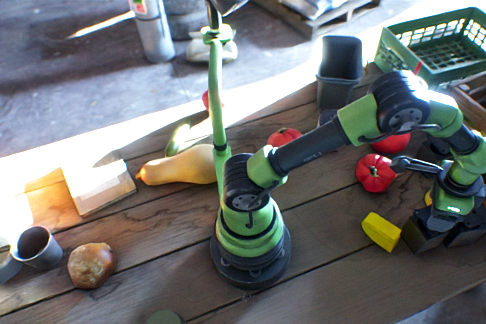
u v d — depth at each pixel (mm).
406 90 427
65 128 2192
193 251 814
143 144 1025
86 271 740
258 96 1127
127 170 949
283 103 1102
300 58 2509
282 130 935
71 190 917
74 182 932
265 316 719
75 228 866
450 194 602
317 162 954
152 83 2419
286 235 776
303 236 824
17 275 799
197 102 1124
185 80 2421
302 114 1068
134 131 1059
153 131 1055
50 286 779
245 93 1139
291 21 2707
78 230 862
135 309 741
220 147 764
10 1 3240
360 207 863
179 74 2465
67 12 3066
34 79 2510
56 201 917
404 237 796
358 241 809
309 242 814
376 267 770
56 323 731
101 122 2209
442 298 725
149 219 871
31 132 2185
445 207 610
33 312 747
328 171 934
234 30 2627
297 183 915
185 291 759
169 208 888
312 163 953
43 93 2410
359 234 820
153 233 847
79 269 740
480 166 544
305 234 826
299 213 861
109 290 768
